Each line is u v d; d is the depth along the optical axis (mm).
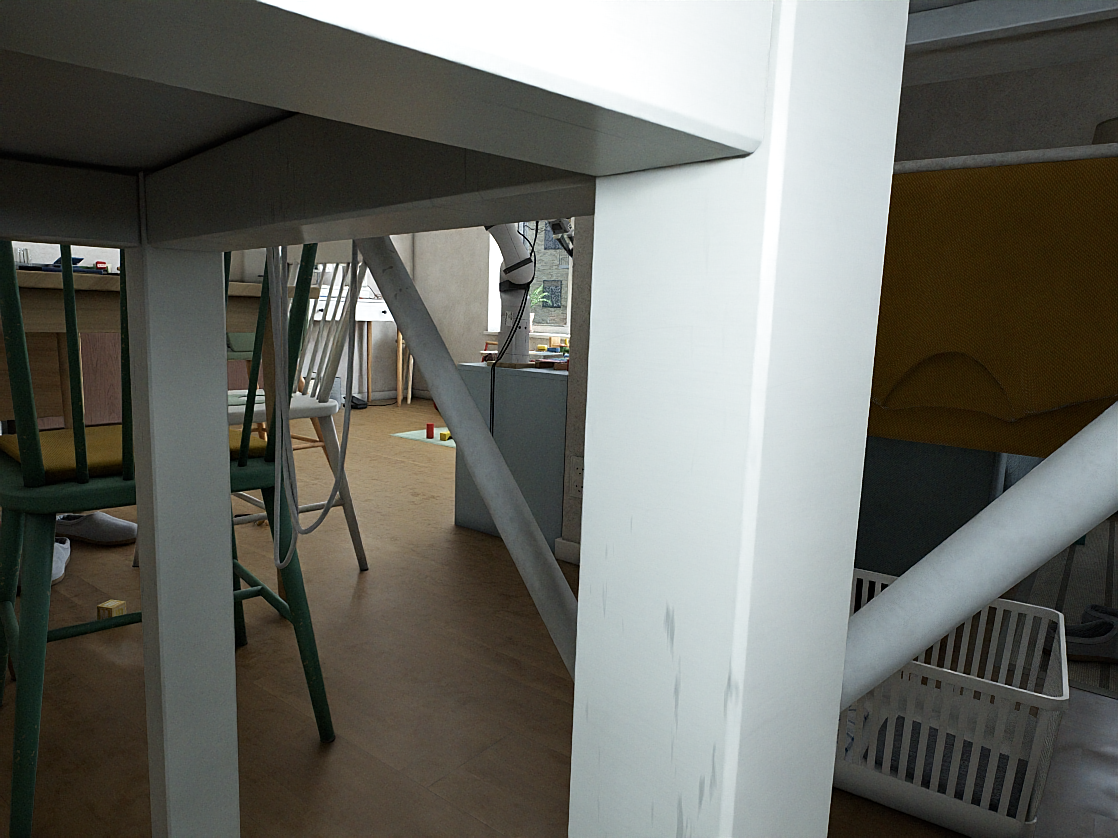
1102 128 2801
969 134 3342
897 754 1175
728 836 124
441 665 1464
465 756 1170
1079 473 227
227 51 73
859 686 276
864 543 1646
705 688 124
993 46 378
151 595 401
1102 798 1123
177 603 398
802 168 112
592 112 90
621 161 118
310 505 1861
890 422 996
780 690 129
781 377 116
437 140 108
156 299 372
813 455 126
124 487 990
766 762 129
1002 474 1530
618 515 136
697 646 125
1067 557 2292
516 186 154
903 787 1064
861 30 118
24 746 938
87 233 350
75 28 68
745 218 112
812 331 120
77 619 1610
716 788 124
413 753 1172
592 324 138
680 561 126
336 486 859
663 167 123
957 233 894
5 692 1307
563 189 147
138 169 360
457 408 491
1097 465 224
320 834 986
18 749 936
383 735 1219
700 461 121
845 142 119
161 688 399
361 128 200
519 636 1607
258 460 1169
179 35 69
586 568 144
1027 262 855
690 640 126
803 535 127
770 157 108
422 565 2025
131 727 1215
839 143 118
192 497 396
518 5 75
